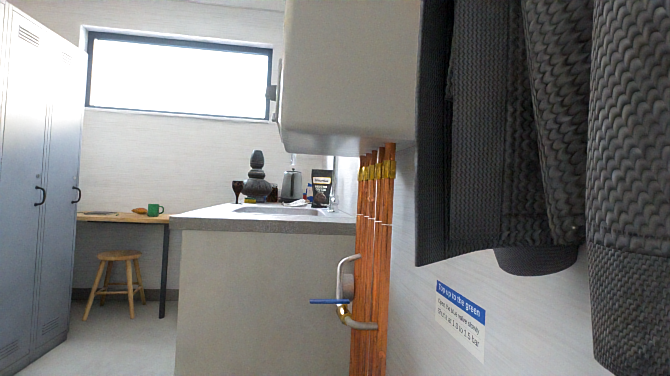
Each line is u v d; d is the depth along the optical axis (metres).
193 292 1.020
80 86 2.094
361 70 0.594
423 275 0.652
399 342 0.768
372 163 0.793
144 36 3.005
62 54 1.916
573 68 0.165
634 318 0.122
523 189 0.202
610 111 0.125
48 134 1.844
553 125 0.176
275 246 1.052
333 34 0.589
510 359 0.389
